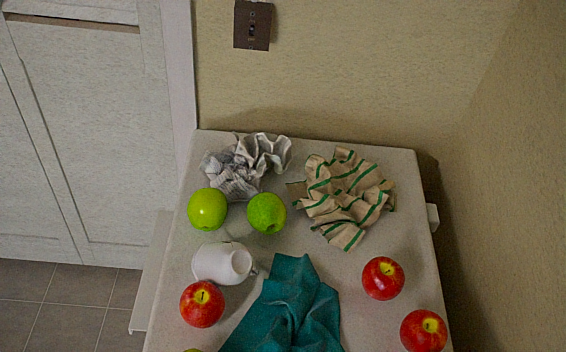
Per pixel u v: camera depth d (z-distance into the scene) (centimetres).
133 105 123.2
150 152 136.0
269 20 96.9
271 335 82.1
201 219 93.7
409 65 107.5
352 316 89.7
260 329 86.2
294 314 85.4
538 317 79.7
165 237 99.0
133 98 121.5
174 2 97.2
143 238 169.2
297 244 98.7
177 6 97.8
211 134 116.6
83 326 169.7
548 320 77.0
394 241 101.3
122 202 154.1
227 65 109.6
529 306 82.5
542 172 82.4
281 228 96.4
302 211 104.2
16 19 106.0
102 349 165.2
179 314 87.0
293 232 100.5
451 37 101.8
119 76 116.5
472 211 107.7
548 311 77.2
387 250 99.7
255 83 113.1
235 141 115.8
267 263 95.3
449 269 117.3
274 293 90.1
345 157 111.6
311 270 91.9
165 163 137.9
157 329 84.9
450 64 106.8
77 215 159.0
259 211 94.3
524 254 85.5
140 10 102.1
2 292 175.0
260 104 117.8
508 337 88.2
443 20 99.0
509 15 97.5
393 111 117.6
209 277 85.2
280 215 94.9
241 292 90.8
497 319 92.6
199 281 84.5
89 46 109.4
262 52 106.6
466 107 115.7
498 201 96.5
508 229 91.7
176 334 84.6
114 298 177.3
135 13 104.4
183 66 108.3
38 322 169.2
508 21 98.5
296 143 117.1
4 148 137.5
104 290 178.9
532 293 82.0
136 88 119.0
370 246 99.9
